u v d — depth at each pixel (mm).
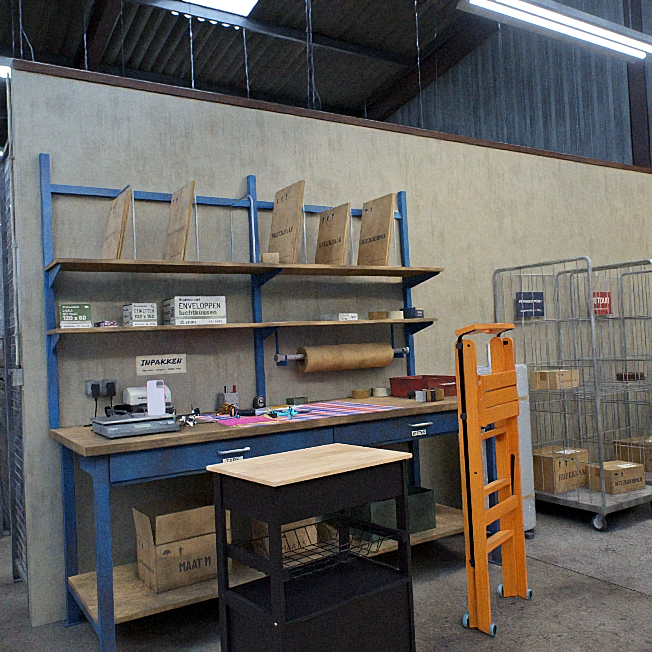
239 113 3678
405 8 9047
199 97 3546
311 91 10917
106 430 2590
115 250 2939
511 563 3040
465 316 4520
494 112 9046
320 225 3848
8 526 4664
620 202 5537
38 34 8561
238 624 2079
